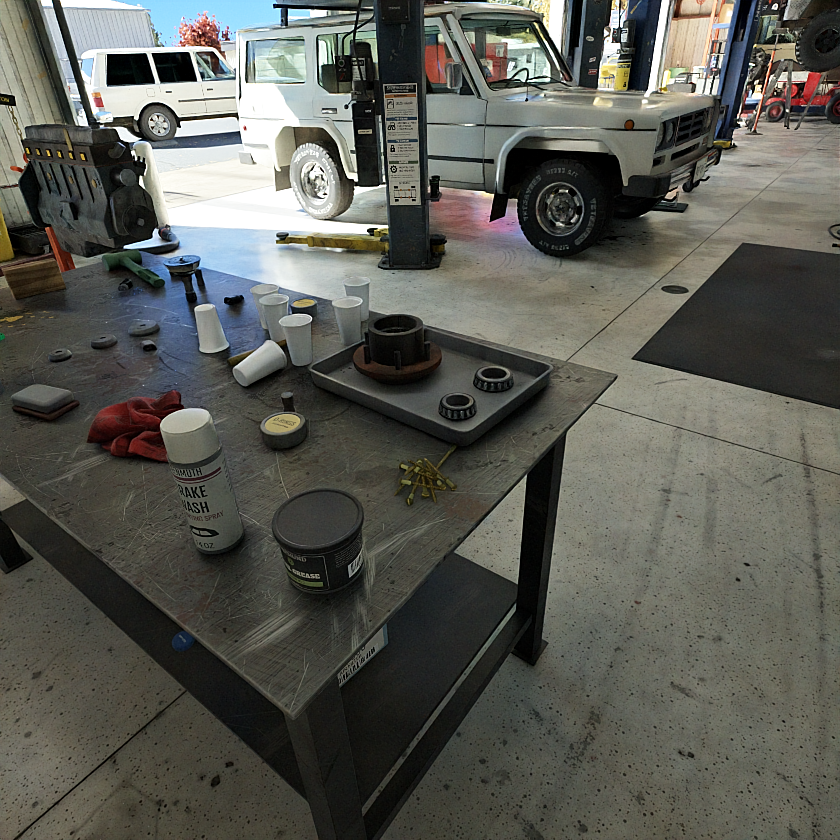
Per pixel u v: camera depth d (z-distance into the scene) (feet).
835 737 4.573
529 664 5.219
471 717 4.821
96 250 10.862
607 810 4.194
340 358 4.057
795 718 4.713
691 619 5.564
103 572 5.454
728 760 4.456
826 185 21.988
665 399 9.060
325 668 2.084
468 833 4.102
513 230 18.079
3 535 6.296
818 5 29.640
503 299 13.019
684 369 9.851
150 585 2.450
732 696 4.892
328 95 17.695
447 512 2.773
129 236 10.100
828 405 8.716
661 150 13.581
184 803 4.339
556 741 4.627
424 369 3.717
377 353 3.769
